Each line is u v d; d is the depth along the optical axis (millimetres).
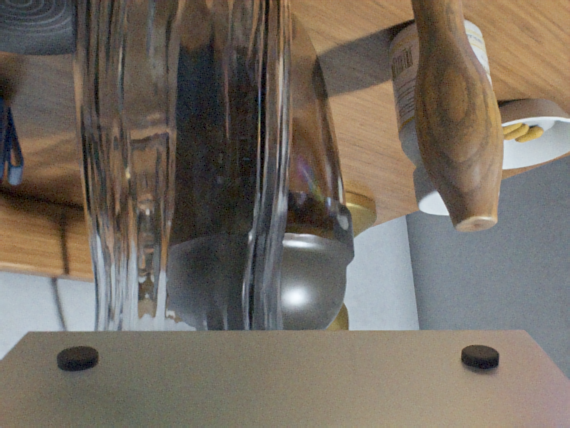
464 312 878
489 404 103
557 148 532
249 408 99
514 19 398
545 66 450
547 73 458
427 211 388
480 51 387
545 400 104
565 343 782
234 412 98
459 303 885
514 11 390
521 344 125
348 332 128
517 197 855
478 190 208
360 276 867
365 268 877
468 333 129
